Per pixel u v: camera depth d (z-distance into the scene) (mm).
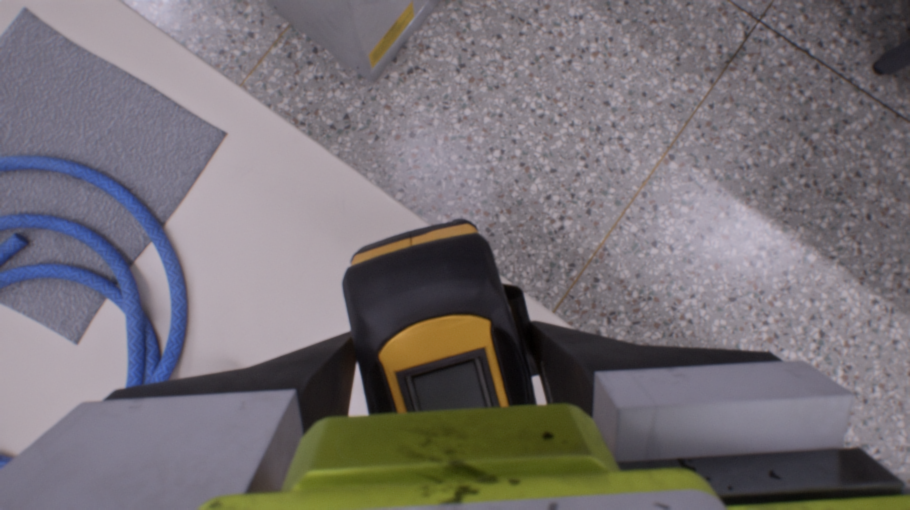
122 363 312
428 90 1142
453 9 1162
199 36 1149
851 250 1116
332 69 1145
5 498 63
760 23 1166
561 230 1114
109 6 335
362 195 324
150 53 332
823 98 1150
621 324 1095
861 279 1110
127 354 312
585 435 52
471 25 1159
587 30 1160
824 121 1145
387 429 54
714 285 1105
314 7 964
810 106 1148
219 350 313
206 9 1156
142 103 327
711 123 1142
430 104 1139
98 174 315
